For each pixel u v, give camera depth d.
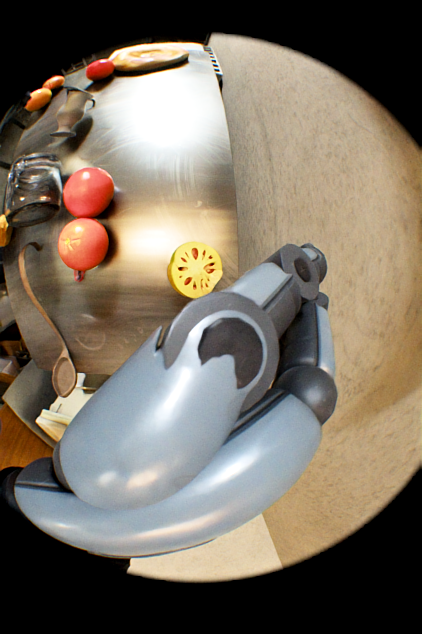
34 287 0.206
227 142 0.175
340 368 0.144
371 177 0.051
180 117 0.141
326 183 0.118
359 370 0.112
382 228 0.067
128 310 0.258
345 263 0.132
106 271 0.229
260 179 0.265
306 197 0.165
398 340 0.062
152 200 0.203
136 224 0.213
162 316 0.272
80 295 0.233
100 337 0.267
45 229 0.176
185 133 0.160
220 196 0.215
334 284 0.156
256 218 0.330
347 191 0.093
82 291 0.232
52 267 0.204
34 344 0.243
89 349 0.271
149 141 0.158
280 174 0.199
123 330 0.269
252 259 0.391
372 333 0.099
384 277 0.079
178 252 0.194
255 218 0.335
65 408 0.410
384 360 0.077
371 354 0.097
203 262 0.209
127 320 0.264
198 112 0.139
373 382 0.087
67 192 0.115
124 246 0.221
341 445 0.099
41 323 0.233
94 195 0.135
